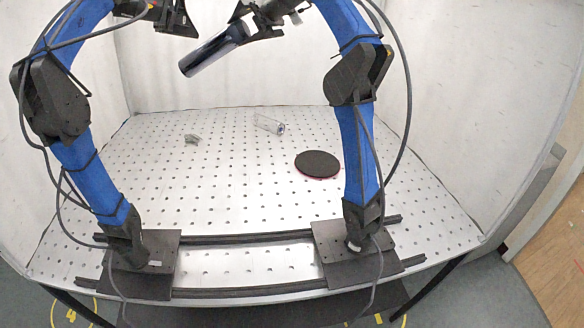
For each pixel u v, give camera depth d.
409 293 1.123
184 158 0.837
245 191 0.713
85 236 0.488
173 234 0.523
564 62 0.275
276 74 1.197
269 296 0.441
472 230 0.583
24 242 0.359
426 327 0.930
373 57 0.327
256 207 0.660
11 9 0.264
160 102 1.159
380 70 0.367
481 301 0.988
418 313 1.009
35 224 0.426
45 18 0.415
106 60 0.851
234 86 1.193
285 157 0.877
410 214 0.661
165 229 0.532
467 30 0.576
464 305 0.994
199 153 0.870
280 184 0.750
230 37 0.530
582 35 0.195
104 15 0.272
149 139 0.940
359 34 0.328
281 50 1.130
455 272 1.202
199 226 0.585
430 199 0.707
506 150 0.491
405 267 0.492
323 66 1.200
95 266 0.424
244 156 0.869
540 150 0.363
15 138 0.368
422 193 0.733
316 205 0.679
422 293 0.779
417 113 0.910
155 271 0.422
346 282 0.449
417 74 0.891
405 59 0.257
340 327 0.985
